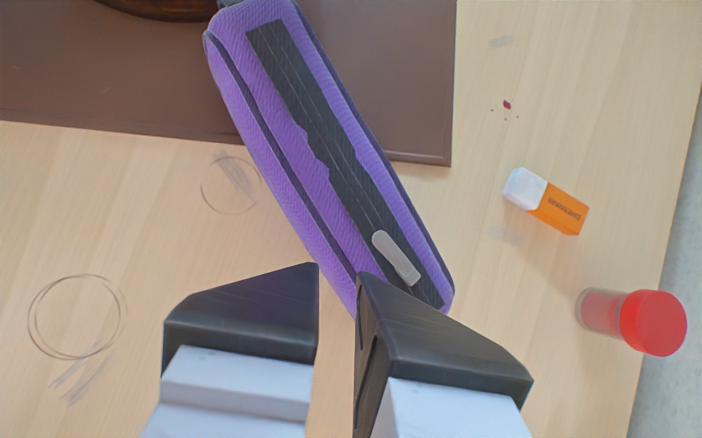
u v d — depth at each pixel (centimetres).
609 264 28.2
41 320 20.2
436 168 25.7
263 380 5.9
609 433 27.2
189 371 5.8
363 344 9.6
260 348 6.4
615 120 29.1
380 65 25.0
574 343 27.1
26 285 20.1
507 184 26.3
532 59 27.9
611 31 29.6
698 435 27.0
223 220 22.5
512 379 6.6
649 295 22.8
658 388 30.4
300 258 23.3
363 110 24.6
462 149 26.2
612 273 28.2
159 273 21.6
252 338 6.3
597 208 28.3
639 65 30.0
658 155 29.8
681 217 33.2
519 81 27.5
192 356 6.1
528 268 26.7
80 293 20.7
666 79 30.5
